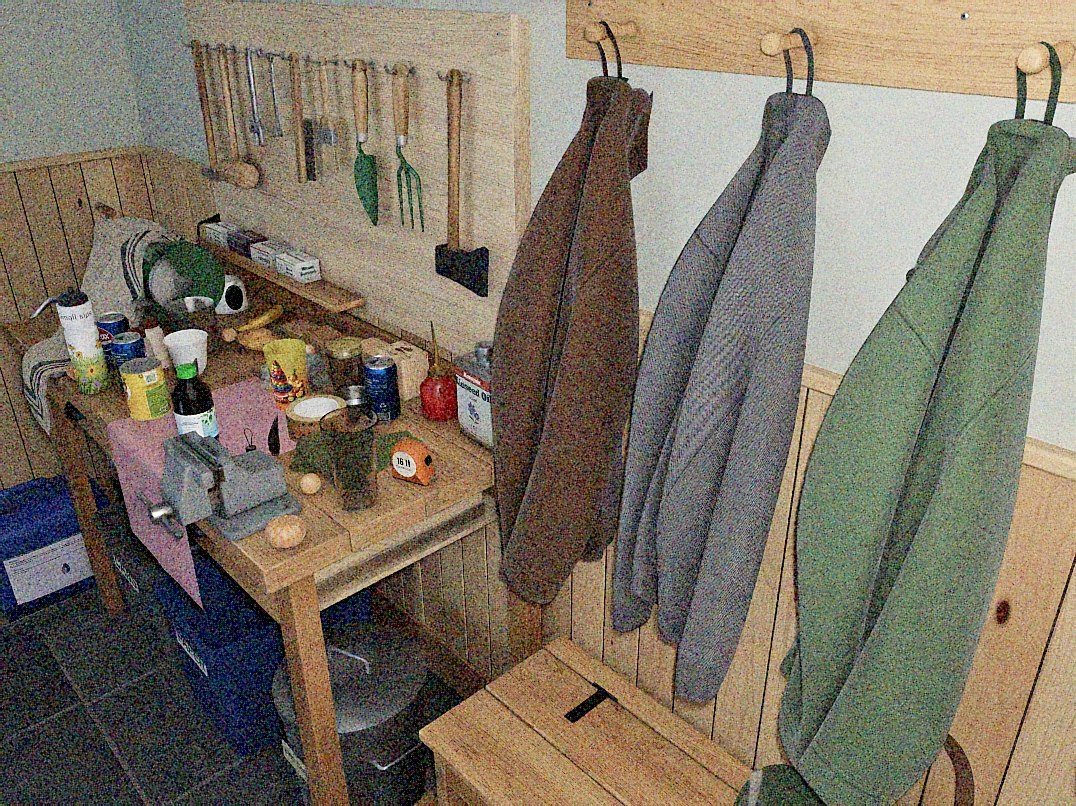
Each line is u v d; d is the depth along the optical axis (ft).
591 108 4.026
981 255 2.920
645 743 5.018
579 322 4.090
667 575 3.800
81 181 8.554
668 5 3.757
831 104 3.428
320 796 5.050
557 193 4.082
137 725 7.113
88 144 8.523
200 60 6.809
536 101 4.610
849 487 3.130
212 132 7.056
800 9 3.333
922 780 4.088
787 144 3.381
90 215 8.709
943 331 2.920
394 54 5.130
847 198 3.501
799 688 3.611
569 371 4.147
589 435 4.242
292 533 4.249
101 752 6.872
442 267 5.167
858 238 3.519
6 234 8.256
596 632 5.653
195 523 4.749
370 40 5.260
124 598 8.552
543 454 4.291
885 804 3.303
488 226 4.984
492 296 5.160
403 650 6.165
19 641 8.016
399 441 4.825
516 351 4.312
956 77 3.002
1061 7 2.717
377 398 5.375
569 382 4.159
